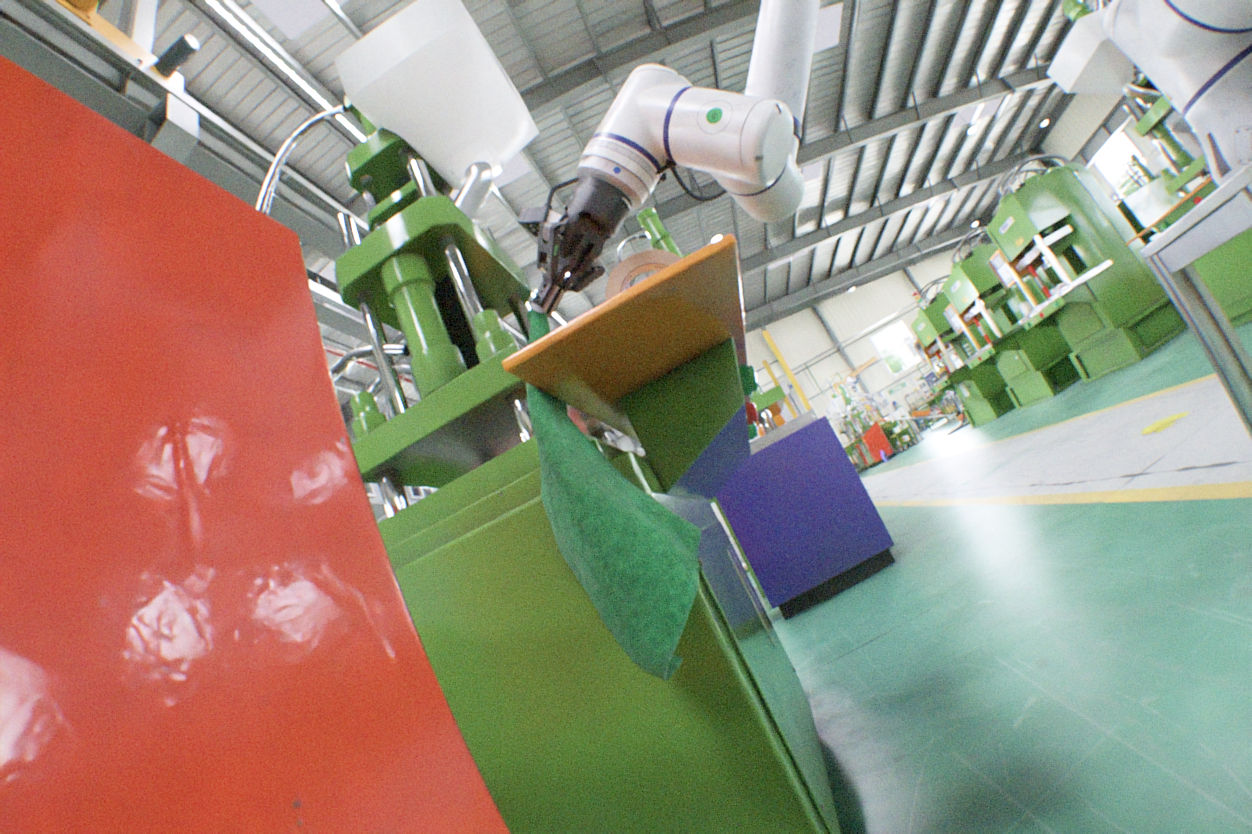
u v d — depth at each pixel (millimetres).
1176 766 437
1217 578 692
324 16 5806
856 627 1788
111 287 120
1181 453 1312
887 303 22322
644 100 596
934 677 1091
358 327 6138
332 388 210
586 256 650
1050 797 535
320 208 4824
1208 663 544
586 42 7923
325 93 6808
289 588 141
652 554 499
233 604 119
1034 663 880
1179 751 453
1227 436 1163
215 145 3508
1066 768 566
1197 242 469
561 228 611
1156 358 3021
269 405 169
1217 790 369
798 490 2546
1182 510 1005
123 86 2588
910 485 4979
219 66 5635
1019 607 1158
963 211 19922
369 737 137
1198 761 419
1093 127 12778
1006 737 722
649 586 484
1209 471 1069
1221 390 1532
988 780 649
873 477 9069
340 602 157
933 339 6878
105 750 72
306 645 135
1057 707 707
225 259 176
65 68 2117
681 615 471
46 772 60
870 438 12120
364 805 121
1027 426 4026
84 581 84
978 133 14217
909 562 2248
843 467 2511
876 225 18713
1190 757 433
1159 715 530
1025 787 584
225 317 165
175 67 3008
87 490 94
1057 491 1858
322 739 122
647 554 498
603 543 505
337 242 4761
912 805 698
